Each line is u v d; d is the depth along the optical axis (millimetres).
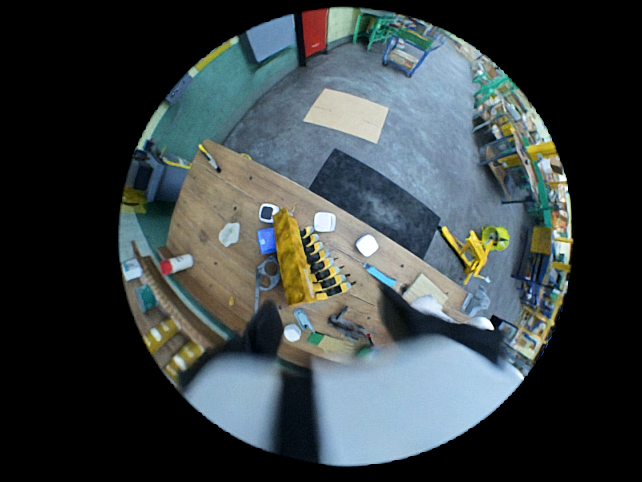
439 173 1560
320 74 1256
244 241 521
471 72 1571
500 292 2009
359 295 594
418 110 1464
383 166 1469
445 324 56
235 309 532
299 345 582
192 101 408
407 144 1482
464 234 1677
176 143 550
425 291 619
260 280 543
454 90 1518
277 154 1324
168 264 312
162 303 185
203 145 440
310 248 503
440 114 1510
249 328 58
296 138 1333
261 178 510
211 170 468
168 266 310
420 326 55
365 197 1466
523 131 658
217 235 500
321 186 1406
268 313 80
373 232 580
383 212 1500
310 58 1156
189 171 441
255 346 55
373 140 1423
